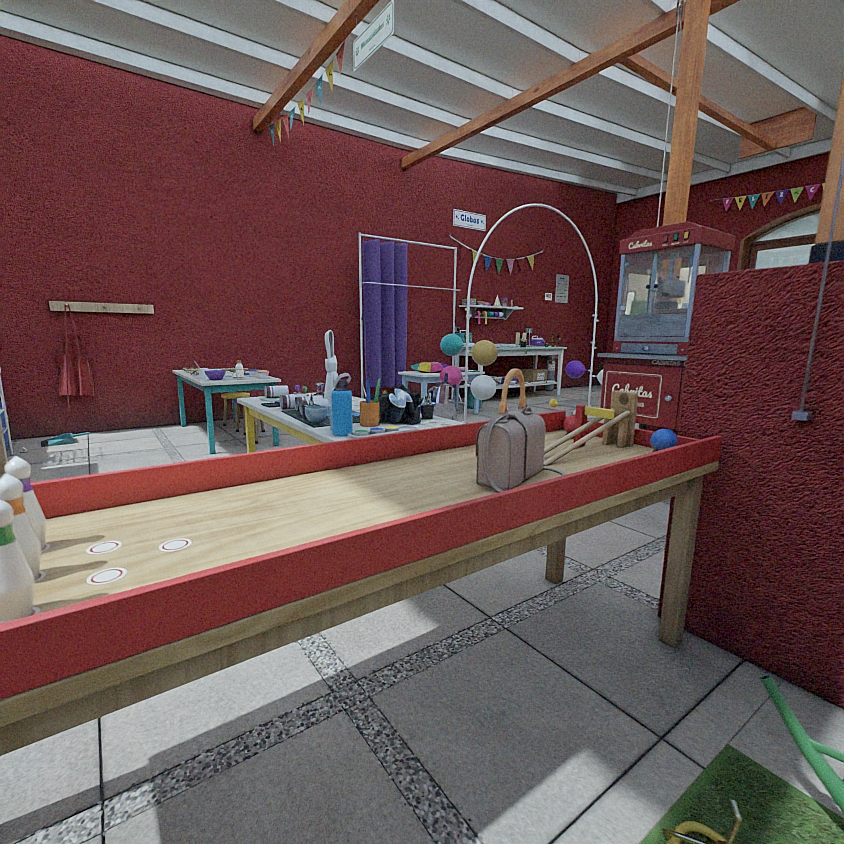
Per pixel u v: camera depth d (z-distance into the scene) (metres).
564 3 3.207
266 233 4.953
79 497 0.888
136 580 0.652
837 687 1.179
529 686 1.240
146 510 0.908
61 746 1.055
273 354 5.198
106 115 4.040
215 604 0.544
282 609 0.595
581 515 0.954
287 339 5.263
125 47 3.746
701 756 1.040
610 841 0.864
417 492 1.023
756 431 1.263
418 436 1.337
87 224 4.081
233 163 4.666
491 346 3.915
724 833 0.880
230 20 3.408
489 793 0.952
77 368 4.167
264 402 2.474
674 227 2.526
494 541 0.811
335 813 0.910
